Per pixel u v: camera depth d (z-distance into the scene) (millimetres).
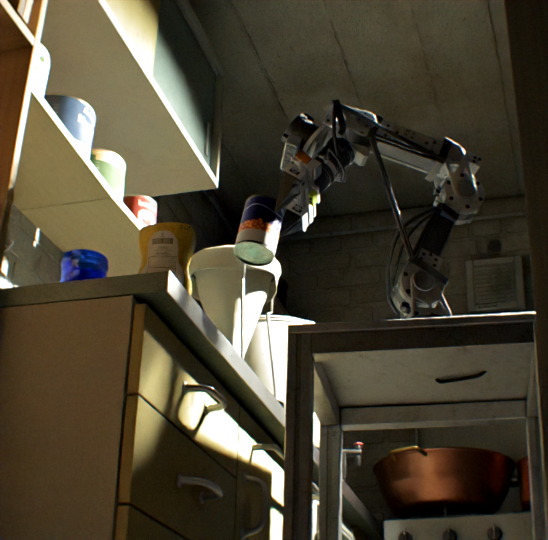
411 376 1913
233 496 1798
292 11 2911
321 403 1942
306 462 1644
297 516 1614
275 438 2107
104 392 1456
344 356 1732
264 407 1938
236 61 3123
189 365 1654
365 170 3649
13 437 1464
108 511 1375
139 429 1436
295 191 1948
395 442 3498
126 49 2239
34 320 1542
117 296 1522
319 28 2975
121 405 1440
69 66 2295
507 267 3636
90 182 2177
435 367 1870
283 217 2023
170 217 3328
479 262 3664
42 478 1423
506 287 3603
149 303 1540
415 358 1834
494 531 2640
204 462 1675
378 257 3818
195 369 1679
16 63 1719
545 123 179
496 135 3426
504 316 1691
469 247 3736
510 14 199
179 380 1605
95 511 1380
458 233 3772
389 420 2041
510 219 3739
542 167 178
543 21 184
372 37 3000
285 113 3356
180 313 1569
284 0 2871
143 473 1432
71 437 1439
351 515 2684
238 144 3524
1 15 1654
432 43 3012
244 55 3097
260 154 3577
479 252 3719
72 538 1372
